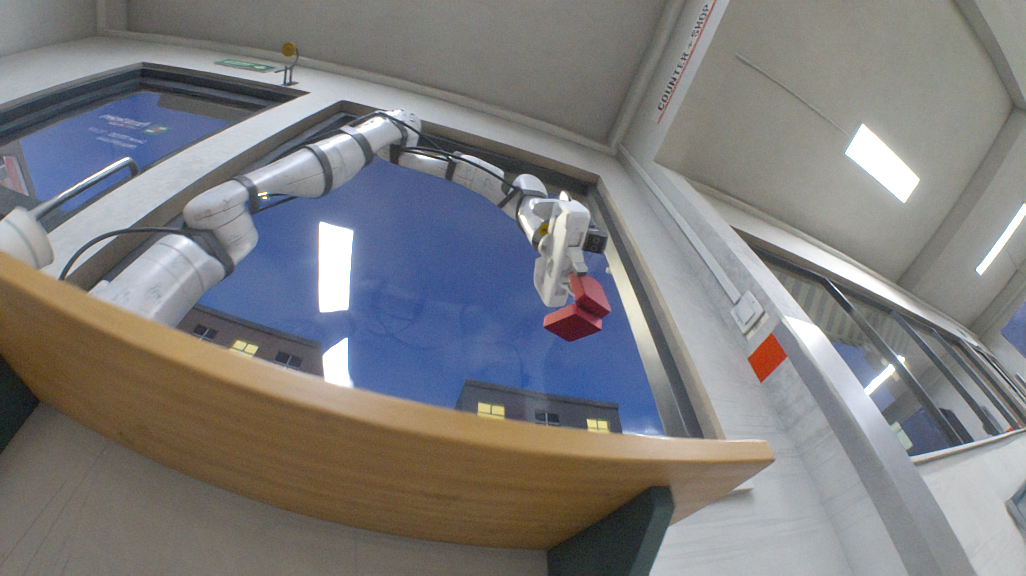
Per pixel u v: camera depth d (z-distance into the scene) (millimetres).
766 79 2029
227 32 1710
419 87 1810
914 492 381
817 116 2154
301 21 1752
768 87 2059
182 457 236
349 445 193
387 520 284
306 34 1802
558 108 2170
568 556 309
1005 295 3406
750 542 420
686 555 389
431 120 1492
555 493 238
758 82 2044
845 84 1997
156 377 162
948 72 1816
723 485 261
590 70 2036
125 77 1039
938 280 3209
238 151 804
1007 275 3294
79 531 166
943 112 2022
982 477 701
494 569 325
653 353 832
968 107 1958
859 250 2876
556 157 1630
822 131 2217
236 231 428
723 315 958
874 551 370
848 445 501
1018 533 489
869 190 2495
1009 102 1849
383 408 188
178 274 322
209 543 233
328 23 1782
